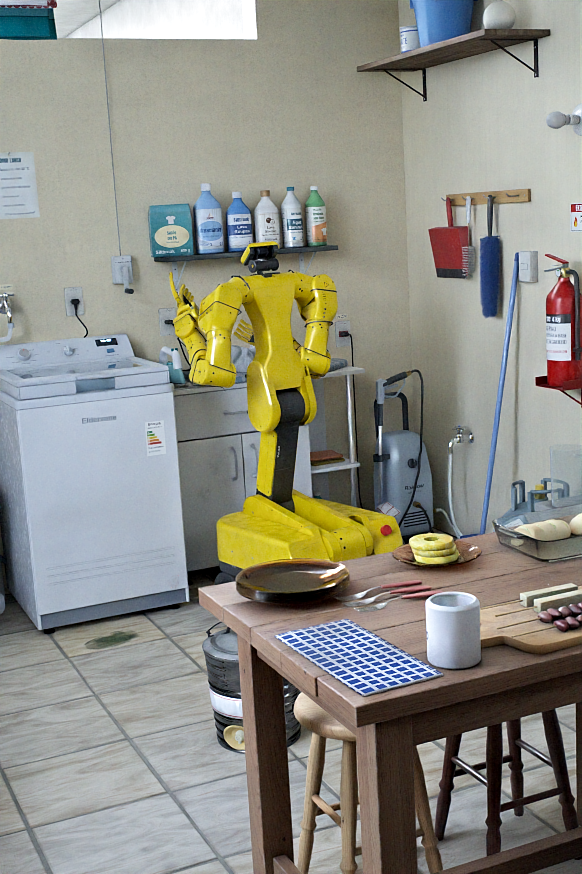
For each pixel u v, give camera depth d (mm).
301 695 2597
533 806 2975
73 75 4757
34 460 4285
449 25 4619
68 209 4829
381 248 5449
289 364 4378
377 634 2096
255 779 2426
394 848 1924
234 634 3412
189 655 4154
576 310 4274
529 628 2033
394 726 1888
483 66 4763
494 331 4936
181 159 4994
